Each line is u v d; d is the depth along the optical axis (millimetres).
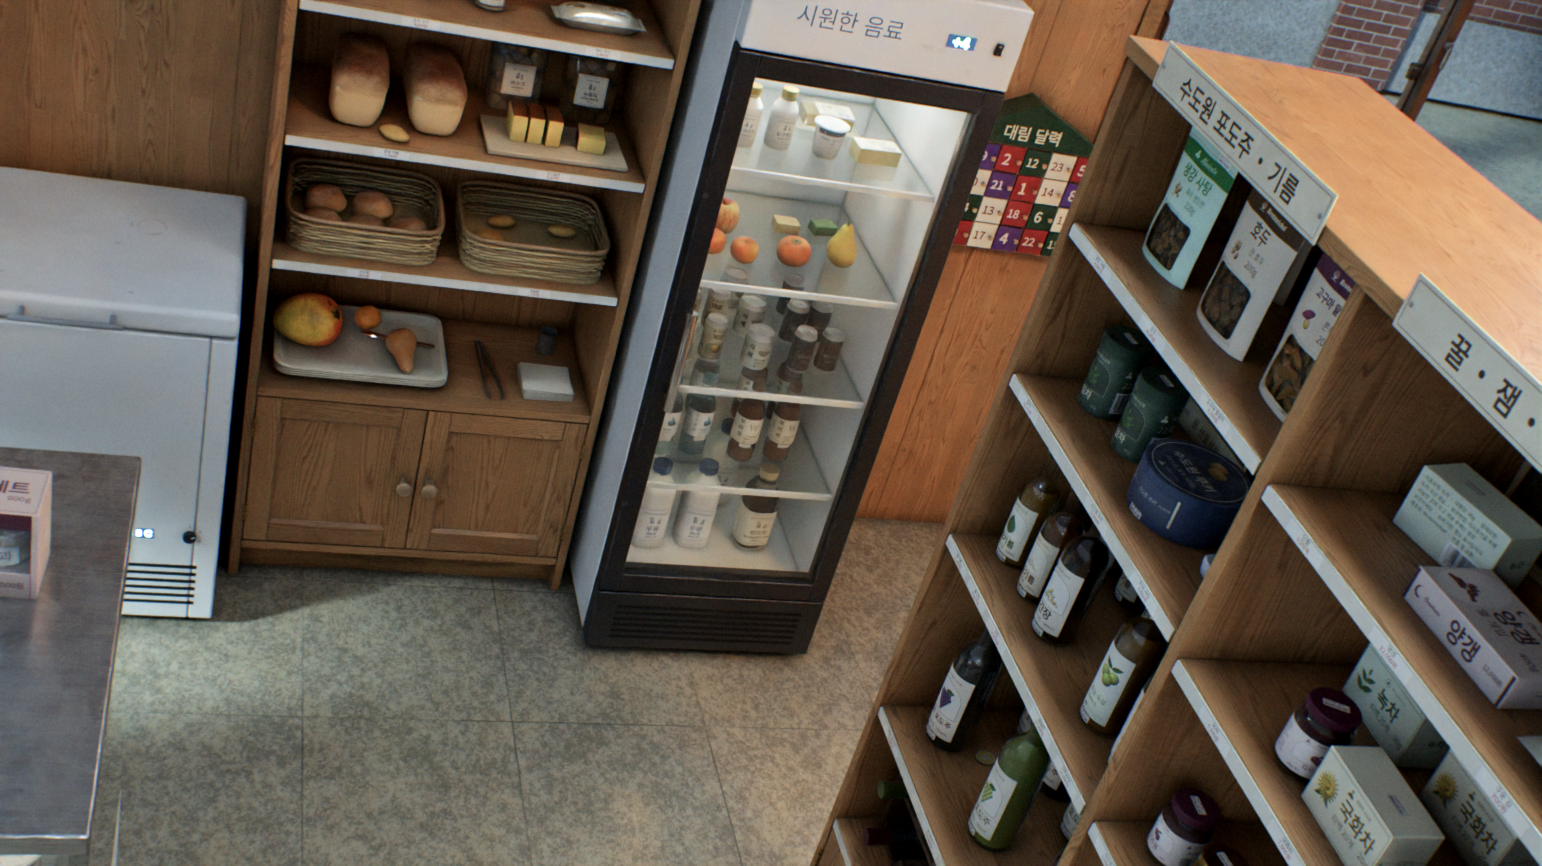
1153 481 2094
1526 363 1544
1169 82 2021
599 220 3710
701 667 3922
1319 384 1725
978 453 2462
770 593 3871
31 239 3198
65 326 3094
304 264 3354
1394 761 1858
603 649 3884
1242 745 1820
